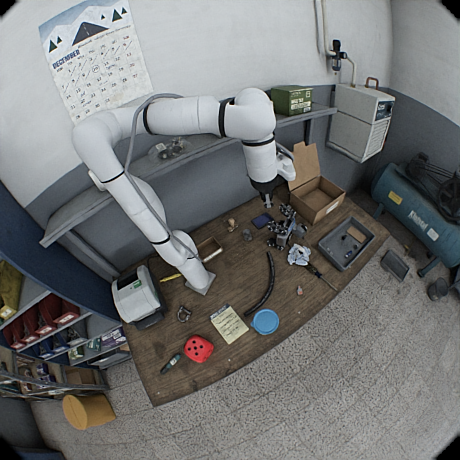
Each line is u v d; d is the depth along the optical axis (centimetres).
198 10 34.0
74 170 51.4
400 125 126.6
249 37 48.9
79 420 59.3
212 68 53.8
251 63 58.2
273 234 95.1
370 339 113.2
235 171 94.8
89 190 55.9
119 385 114.4
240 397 106.5
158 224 45.5
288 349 126.5
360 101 74.0
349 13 44.7
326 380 102.6
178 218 95.1
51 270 49.7
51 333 56.5
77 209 49.7
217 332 68.5
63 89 31.7
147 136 60.4
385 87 109.5
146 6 25.8
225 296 78.2
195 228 106.8
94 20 20.9
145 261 95.8
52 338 71.7
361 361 103.8
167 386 54.9
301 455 60.8
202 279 75.2
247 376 117.5
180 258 55.9
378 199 156.7
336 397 90.4
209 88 59.2
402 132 128.9
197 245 97.8
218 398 107.6
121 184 34.1
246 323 69.4
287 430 81.0
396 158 152.9
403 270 141.7
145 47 37.6
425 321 100.7
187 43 42.8
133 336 69.8
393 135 141.7
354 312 132.7
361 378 94.2
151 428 87.8
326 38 52.5
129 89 45.2
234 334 66.9
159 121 27.0
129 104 48.9
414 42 46.7
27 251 39.5
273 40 52.9
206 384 55.0
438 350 74.3
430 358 74.5
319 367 111.2
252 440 79.3
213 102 25.2
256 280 80.8
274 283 78.5
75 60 27.7
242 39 48.8
